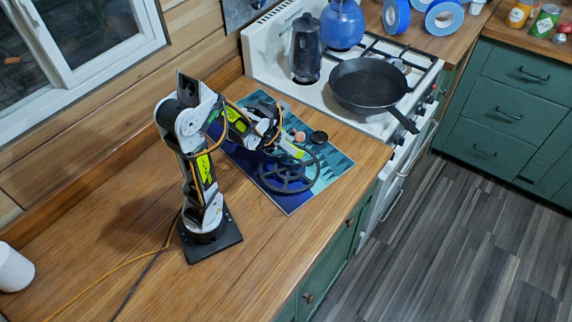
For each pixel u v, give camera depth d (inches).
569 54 56.43
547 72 61.06
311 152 42.84
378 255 73.51
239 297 33.44
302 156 43.61
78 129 36.51
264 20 49.95
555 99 63.05
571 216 78.85
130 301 33.26
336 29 53.07
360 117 48.30
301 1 53.96
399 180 66.56
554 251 73.85
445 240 75.49
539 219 78.44
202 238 35.01
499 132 73.48
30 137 32.91
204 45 45.50
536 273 71.02
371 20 62.57
